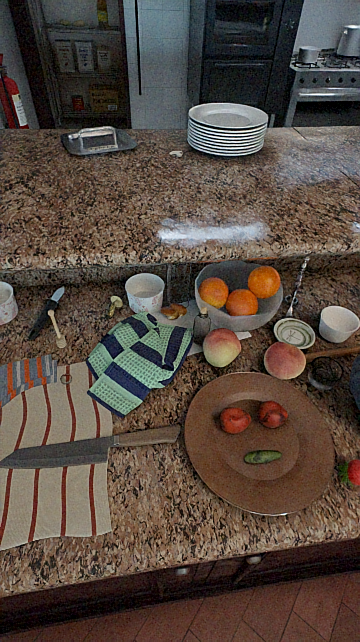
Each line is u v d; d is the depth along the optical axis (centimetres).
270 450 60.2
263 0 273.6
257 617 115.2
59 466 58.4
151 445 62.0
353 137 99.2
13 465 58.4
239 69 303.3
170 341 77.4
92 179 74.6
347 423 66.5
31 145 86.8
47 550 50.7
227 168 81.3
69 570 49.3
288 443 62.5
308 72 315.9
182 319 84.7
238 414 62.0
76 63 437.5
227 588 113.2
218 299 79.1
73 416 65.5
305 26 350.9
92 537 51.9
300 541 53.3
